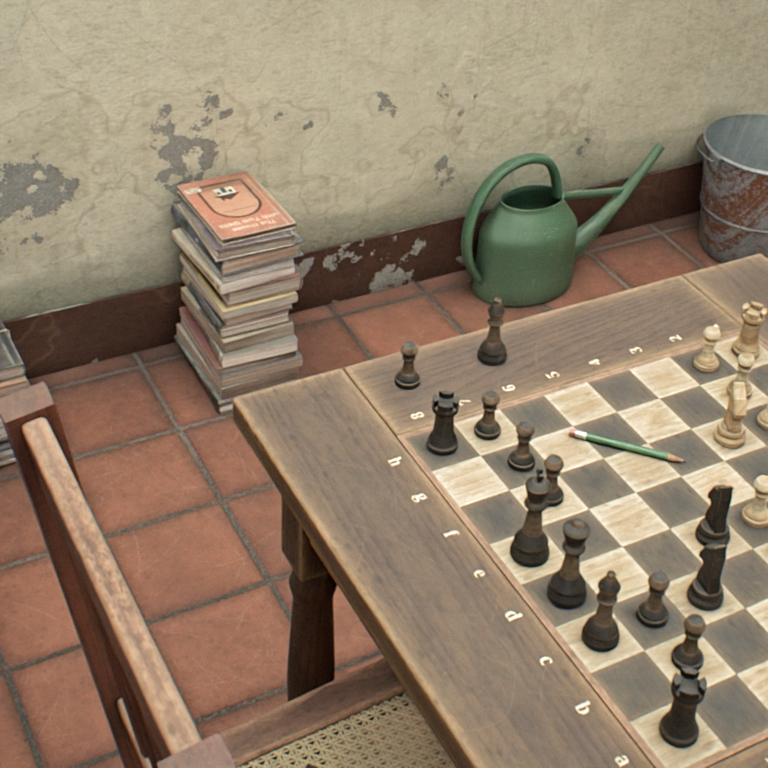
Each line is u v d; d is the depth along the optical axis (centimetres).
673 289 156.5
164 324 262.3
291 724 136.8
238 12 238.4
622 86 291.9
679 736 103.2
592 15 278.3
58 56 226.0
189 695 196.1
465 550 119.4
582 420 135.5
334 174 265.7
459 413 135.1
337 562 117.9
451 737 103.8
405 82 263.3
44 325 249.1
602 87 289.2
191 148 247.0
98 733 189.7
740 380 139.7
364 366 140.3
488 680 107.6
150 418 246.3
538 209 276.1
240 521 226.2
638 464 130.6
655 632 113.0
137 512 226.2
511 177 288.9
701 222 306.8
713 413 138.0
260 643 205.0
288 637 206.3
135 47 232.0
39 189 236.1
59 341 252.4
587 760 102.0
